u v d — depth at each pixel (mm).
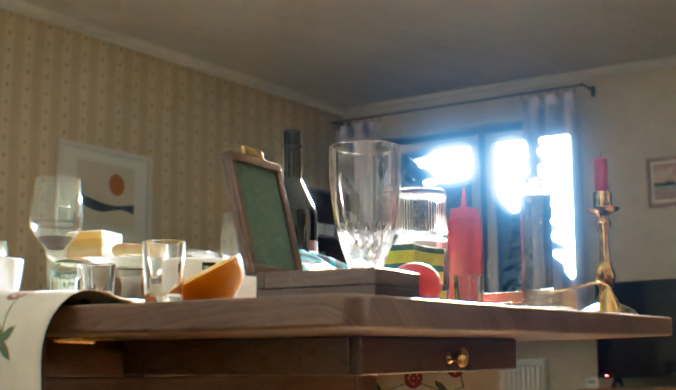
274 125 7164
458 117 7357
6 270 1246
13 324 1039
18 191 5292
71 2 5397
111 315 1002
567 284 6611
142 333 1003
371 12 5677
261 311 907
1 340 1040
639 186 6603
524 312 1140
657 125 6585
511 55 6511
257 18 5744
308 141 7478
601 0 5498
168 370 1292
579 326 1269
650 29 5988
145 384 1358
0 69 5258
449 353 1305
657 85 6614
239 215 979
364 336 1158
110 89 5909
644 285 6222
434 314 975
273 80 7025
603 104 6797
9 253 5206
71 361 1257
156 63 6246
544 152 6805
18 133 5325
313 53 6423
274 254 1013
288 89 7253
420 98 7485
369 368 1157
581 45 6305
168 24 5809
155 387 1373
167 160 6253
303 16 5726
